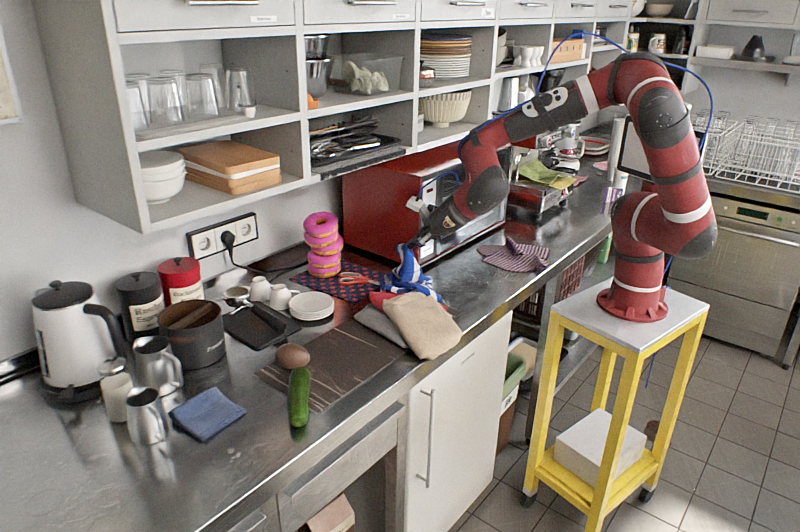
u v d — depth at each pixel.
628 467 1.956
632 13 3.068
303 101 1.353
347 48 1.774
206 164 1.325
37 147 1.195
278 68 1.353
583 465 1.888
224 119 1.232
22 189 1.195
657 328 1.613
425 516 1.737
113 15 0.964
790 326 3.277
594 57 3.015
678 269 3.055
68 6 1.019
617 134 2.637
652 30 3.343
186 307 1.383
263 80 1.401
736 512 2.062
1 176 1.157
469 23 1.793
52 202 1.251
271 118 1.293
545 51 2.282
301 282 1.711
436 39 1.811
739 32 3.079
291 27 1.264
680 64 3.310
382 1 1.415
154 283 1.365
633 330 1.601
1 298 1.222
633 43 2.981
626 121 1.583
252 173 1.327
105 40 0.974
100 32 0.976
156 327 1.400
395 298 1.493
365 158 1.601
